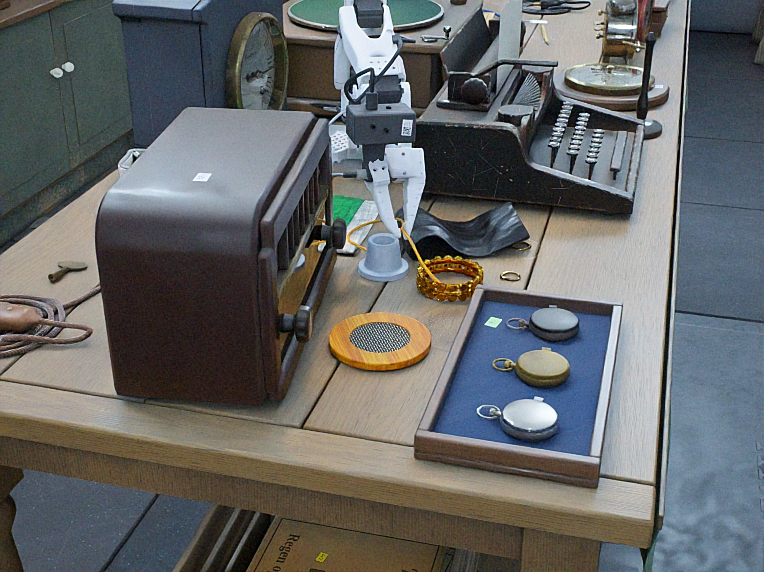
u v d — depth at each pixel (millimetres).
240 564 1516
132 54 1314
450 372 943
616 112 1547
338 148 1435
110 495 2022
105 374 985
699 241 3042
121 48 3478
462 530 950
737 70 4616
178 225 862
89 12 3257
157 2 1264
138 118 1352
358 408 935
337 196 1350
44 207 3203
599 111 1537
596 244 1238
